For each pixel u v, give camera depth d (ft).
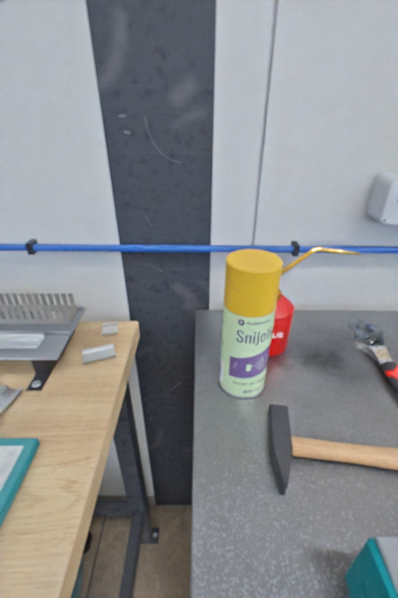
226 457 1.213
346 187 1.836
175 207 1.874
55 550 1.036
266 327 1.261
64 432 1.409
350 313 2.077
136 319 2.302
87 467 1.274
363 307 2.286
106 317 2.305
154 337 2.393
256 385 1.427
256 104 1.613
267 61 1.519
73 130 1.665
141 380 2.633
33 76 1.540
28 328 1.788
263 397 1.466
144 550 3.362
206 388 1.509
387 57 1.516
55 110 1.616
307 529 1.009
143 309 2.256
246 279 1.132
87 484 1.217
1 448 1.290
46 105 1.604
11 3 1.399
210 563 0.932
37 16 1.423
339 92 1.589
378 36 1.474
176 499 3.662
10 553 1.028
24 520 1.110
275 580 0.900
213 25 1.438
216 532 0.999
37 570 0.992
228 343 1.331
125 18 1.420
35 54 1.495
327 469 1.178
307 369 1.627
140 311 2.265
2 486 1.162
